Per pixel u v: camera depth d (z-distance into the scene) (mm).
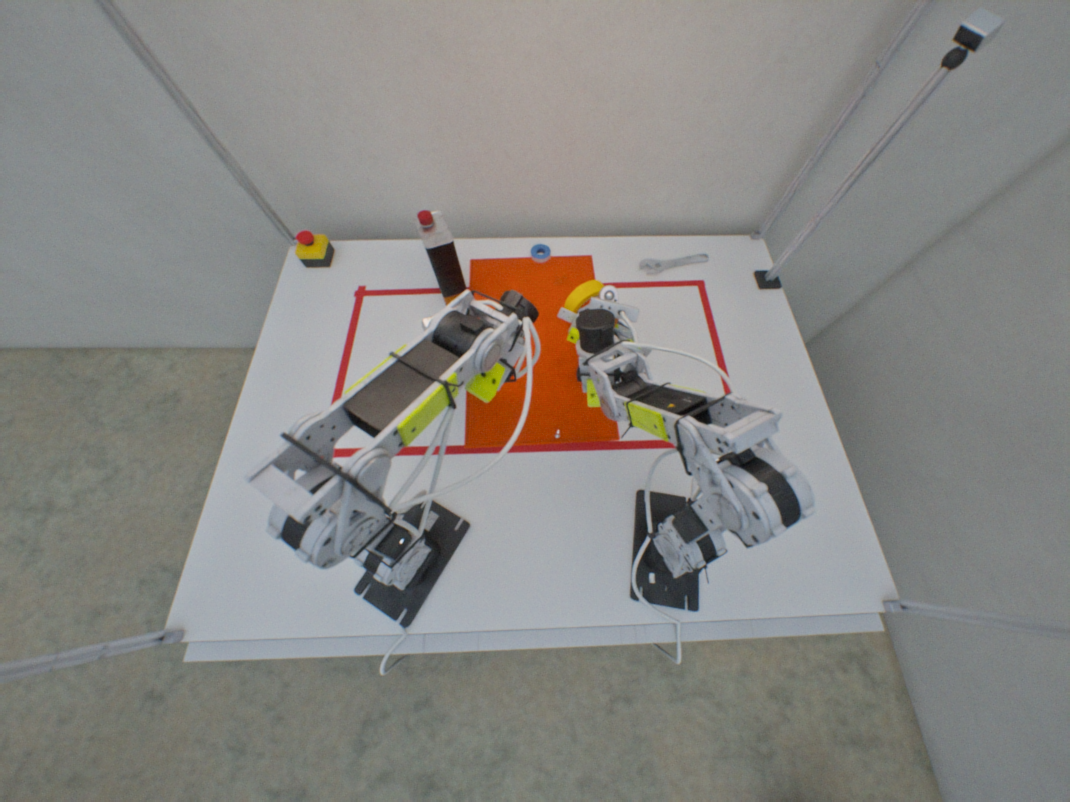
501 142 830
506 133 812
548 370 842
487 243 1004
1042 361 862
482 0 612
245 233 1063
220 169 883
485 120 787
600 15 630
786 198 905
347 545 331
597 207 990
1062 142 823
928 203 975
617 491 734
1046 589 852
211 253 1134
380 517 387
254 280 1250
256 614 638
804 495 332
